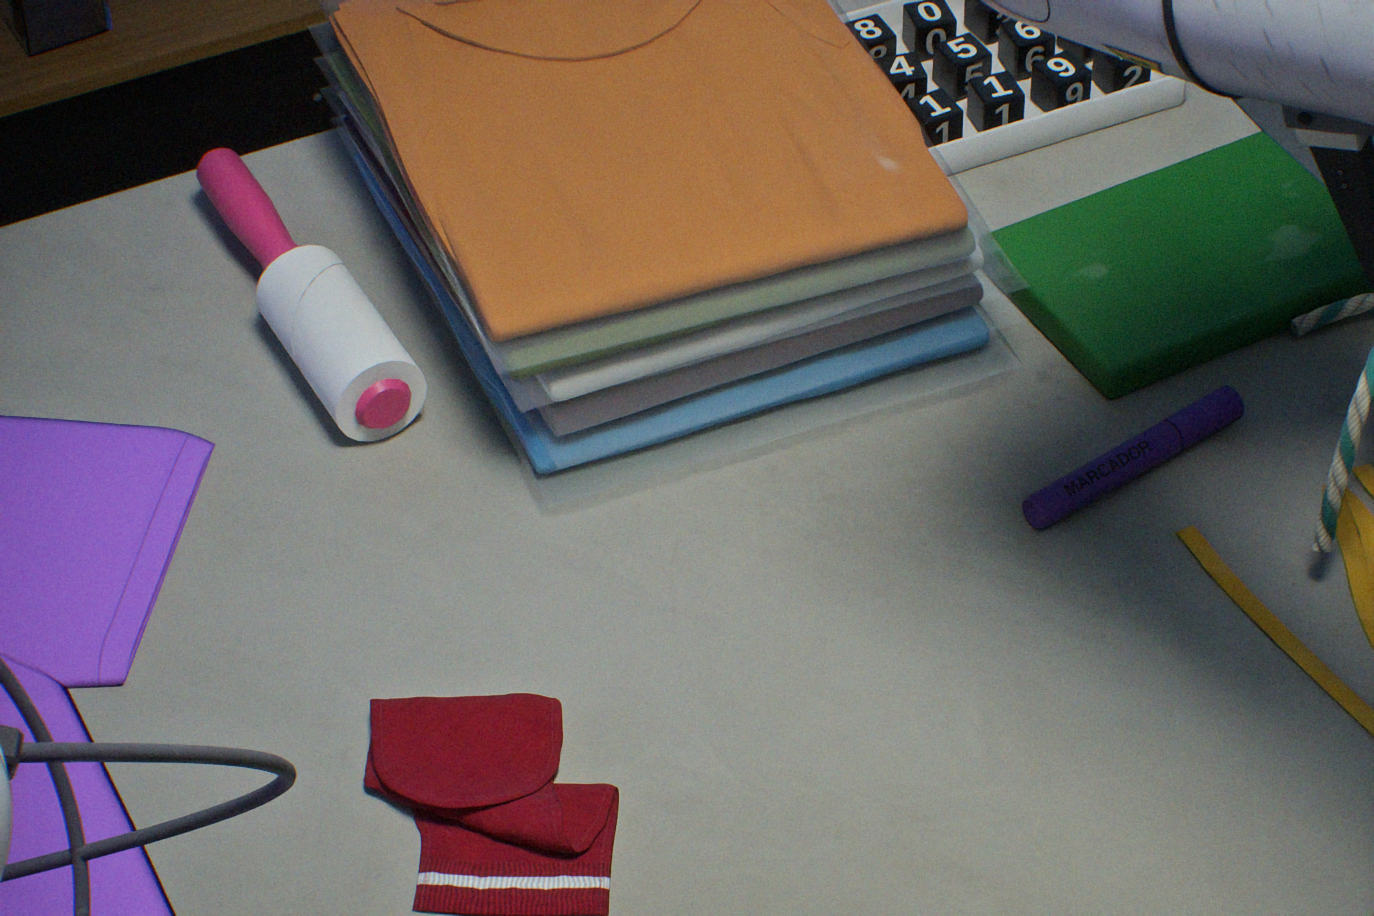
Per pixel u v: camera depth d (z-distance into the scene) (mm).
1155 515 1620
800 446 1654
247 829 1480
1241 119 1840
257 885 1458
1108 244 1732
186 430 1663
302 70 3071
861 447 1654
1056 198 1791
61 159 3013
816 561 1598
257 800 1085
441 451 1652
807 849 1473
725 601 1580
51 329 1717
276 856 1470
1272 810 1488
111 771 1504
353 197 1792
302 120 3108
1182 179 1770
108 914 1442
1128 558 1600
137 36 2997
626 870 1464
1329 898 1453
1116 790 1497
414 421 1667
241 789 1497
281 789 1060
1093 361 1674
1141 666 1550
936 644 1560
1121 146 1823
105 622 1563
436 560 1599
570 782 1500
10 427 1661
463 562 1598
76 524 1609
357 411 1634
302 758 1510
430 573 1593
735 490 1632
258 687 1541
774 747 1515
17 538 1603
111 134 3020
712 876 1462
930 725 1524
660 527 1614
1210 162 1780
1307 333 1714
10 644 1553
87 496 1623
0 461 1641
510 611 1575
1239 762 1508
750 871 1464
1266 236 1737
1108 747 1515
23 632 1559
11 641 1555
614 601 1580
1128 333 1683
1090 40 1260
